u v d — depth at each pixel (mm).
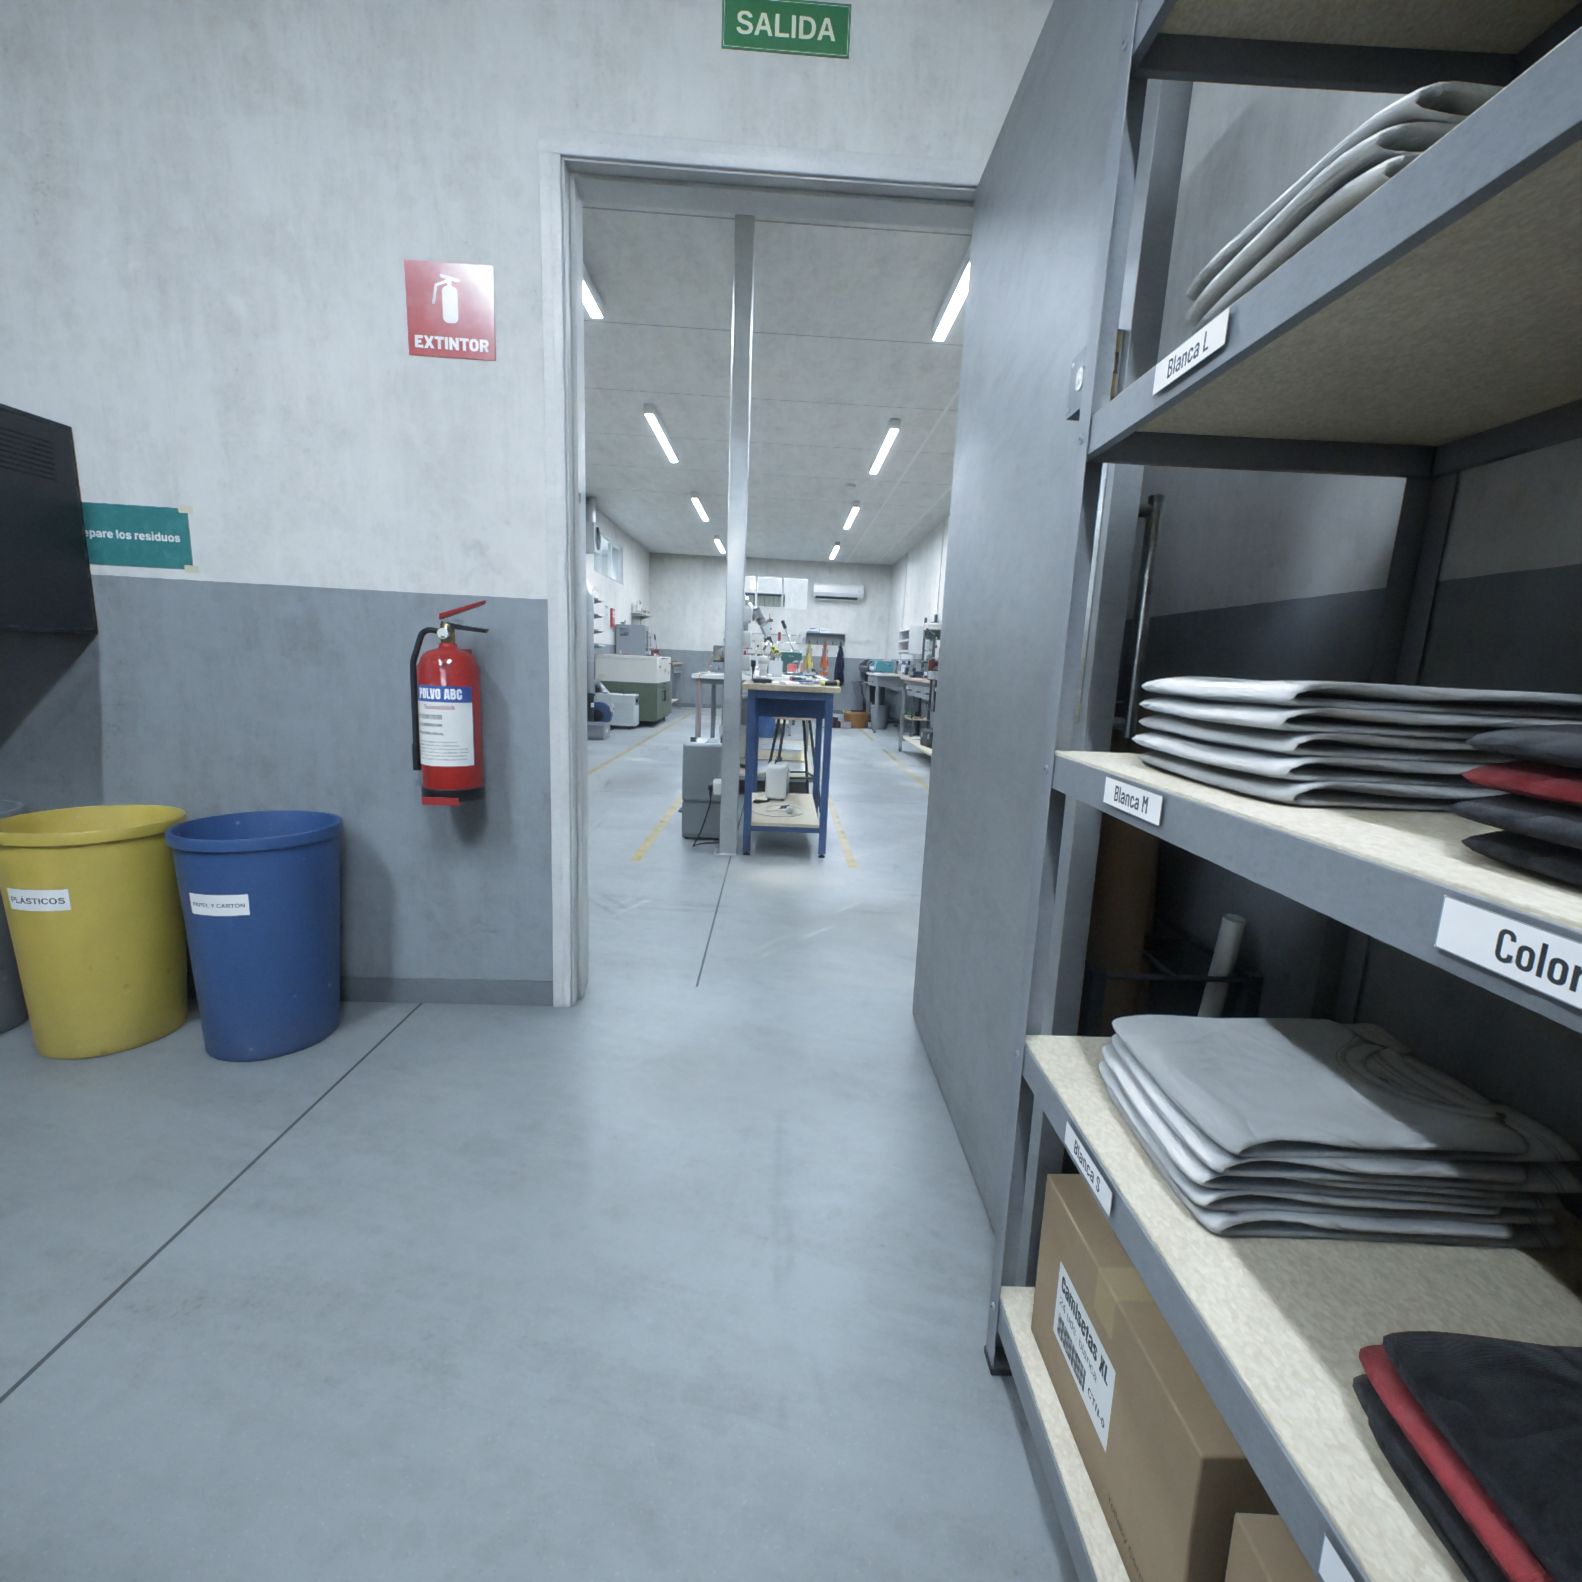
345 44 1767
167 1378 1062
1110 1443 817
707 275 4029
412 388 1896
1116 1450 804
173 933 1931
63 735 2017
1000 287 1589
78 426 1888
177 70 1766
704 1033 2070
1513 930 358
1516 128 382
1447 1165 683
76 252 1823
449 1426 1009
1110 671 1043
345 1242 1305
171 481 1917
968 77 1818
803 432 6668
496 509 1952
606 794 5496
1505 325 616
